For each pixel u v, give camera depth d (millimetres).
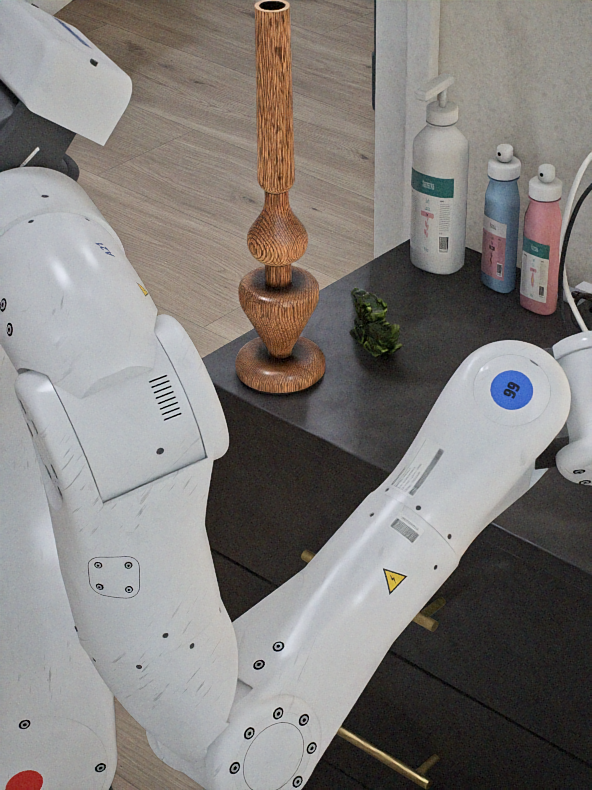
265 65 1662
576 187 1829
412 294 1987
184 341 1080
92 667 1382
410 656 1829
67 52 1172
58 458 1056
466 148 1949
